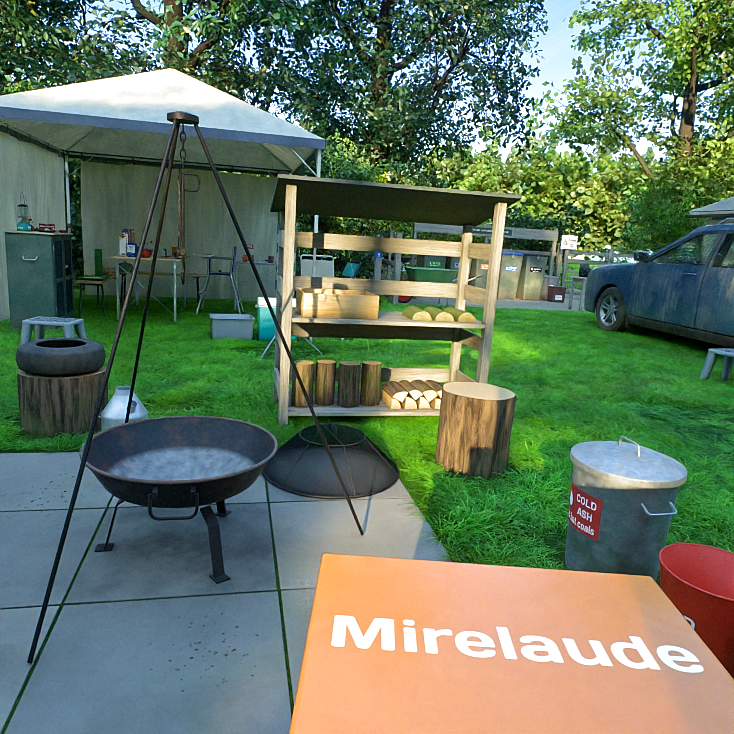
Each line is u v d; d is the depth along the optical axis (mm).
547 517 2335
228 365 4573
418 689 138
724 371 5340
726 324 6129
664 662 153
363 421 3416
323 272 8260
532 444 3163
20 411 2908
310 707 131
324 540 2077
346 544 2059
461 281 3732
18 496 2254
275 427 3196
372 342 5939
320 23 12895
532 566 1923
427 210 3398
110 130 7276
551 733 128
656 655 156
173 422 2174
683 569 1707
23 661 1420
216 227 8148
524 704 136
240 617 1634
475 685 141
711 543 2205
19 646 1468
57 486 2359
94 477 2465
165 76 6105
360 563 190
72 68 8830
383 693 136
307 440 2571
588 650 156
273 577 1833
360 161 11183
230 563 1895
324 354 5319
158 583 1764
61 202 7227
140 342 2098
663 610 176
